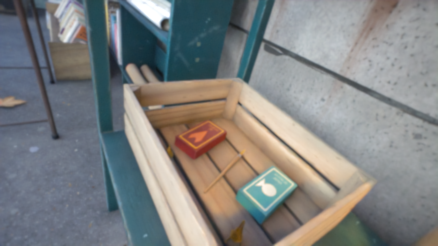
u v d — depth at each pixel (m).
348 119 0.516
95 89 0.421
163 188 0.301
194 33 0.658
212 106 0.581
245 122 0.577
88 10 0.344
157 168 0.311
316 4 0.540
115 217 0.643
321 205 0.422
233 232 0.331
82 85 1.204
